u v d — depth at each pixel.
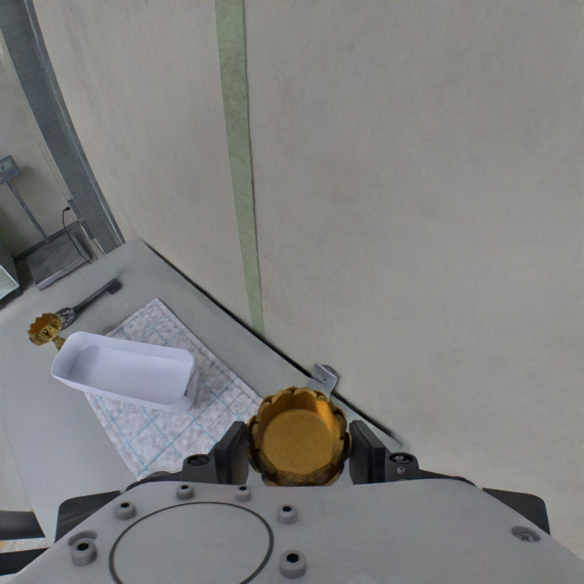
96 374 0.317
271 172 0.184
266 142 0.169
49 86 0.797
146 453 0.262
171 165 0.275
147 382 0.317
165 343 0.365
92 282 0.449
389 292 0.178
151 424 0.285
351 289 0.203
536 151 0.077
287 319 0.309
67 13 0.220
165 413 0.296
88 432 0.272
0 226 1.500
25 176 1.508
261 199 0.210
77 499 0.057
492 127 0.084
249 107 0.159
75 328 0.376
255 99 0.151
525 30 0.055
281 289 0.276
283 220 0.207
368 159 0.131
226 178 0.223
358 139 0.127
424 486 0.052
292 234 0.211
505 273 0.114
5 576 0.490
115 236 1.480
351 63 0.104
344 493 0.053
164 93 0.204
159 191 0.342
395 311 0.184
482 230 0.111
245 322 0.416
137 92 0.231
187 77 0.175
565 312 0.099
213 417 0.298
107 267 0.478
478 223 0.111
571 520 0.160
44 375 0.315
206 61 0.154
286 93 0.136
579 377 0.107
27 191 1.572
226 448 0.091
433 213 0.124
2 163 1.244
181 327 0.385
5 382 0.297
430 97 0.093
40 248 1.861
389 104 0.106
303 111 0.137
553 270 0.095
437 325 0.164
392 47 0.089
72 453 0.251
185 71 0.172
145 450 0.264
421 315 0.169
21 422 0.263
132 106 0.255
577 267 0.086
